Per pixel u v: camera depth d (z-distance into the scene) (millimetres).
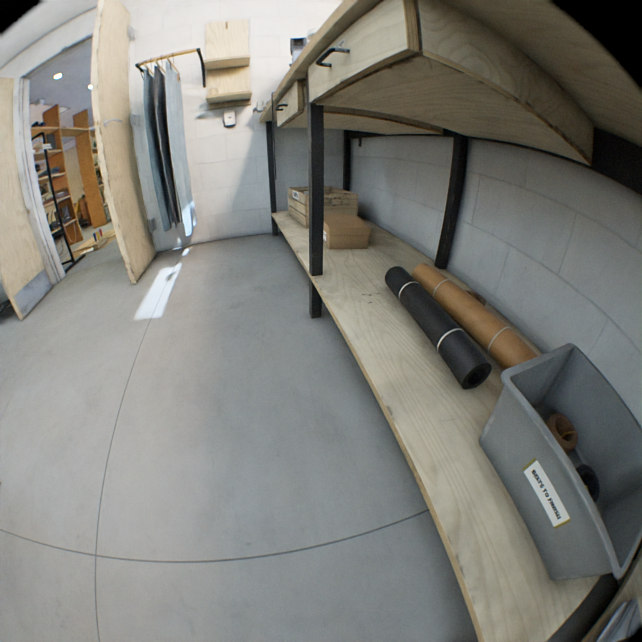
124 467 562
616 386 319
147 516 474
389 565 400
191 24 669
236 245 1748
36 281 1379
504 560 238
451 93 245
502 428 331
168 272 1469
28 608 186
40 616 189
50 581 281
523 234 563
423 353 591
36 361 889
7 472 466
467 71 151
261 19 751
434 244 1028
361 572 396
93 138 3574
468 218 781
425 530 444
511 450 312
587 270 373
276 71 1101
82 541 392
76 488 494
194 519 482
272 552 436
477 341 601
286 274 1334
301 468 579
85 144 2642
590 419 310
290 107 656
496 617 172
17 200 977
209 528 469
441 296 698
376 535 452
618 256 260
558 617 114
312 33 511
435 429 436
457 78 178
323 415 690
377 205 1428
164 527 460
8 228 959
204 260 1565
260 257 1537
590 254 349
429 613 305
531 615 147
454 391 499
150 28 585
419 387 514
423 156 891
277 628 315
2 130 492
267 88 1188
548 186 405
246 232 1908
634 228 182
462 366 479
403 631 287
